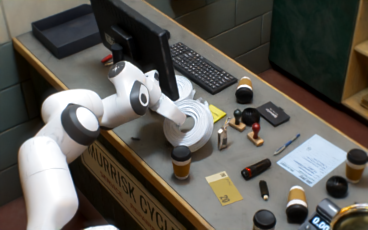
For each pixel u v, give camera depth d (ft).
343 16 10.514
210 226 5.804
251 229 5.764
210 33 11.205
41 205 4.100
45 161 4.268
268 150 6.615
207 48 8.218
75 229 9.668
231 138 6.781
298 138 6.757
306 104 12.023
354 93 11.641
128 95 5.781
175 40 8.393
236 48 11.919
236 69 7.820
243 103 7.267
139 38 6.525
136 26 6.411
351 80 11.297
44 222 4.024
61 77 7.766
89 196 9.135
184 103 6.558
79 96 5.021
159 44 6.166
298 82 12.556
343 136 6.767
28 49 8.298
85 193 9.245
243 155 6.562
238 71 7.784
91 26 8.708
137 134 6.869
